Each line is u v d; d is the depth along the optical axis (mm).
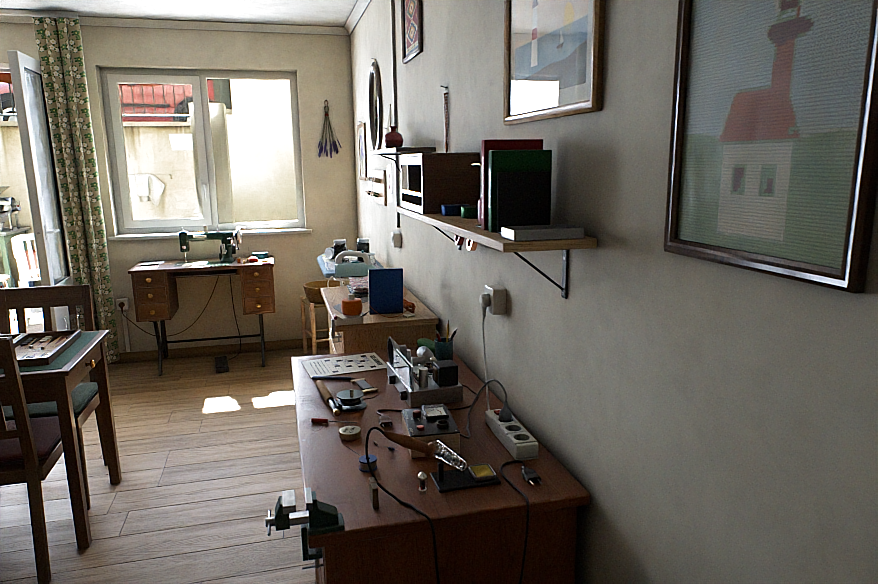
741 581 919
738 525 917
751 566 897
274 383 4252
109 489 2885
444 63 2270
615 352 1227
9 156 7219
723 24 872
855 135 686
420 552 1291
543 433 1601
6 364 2065
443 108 2321
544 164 1383
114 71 4460
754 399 870
